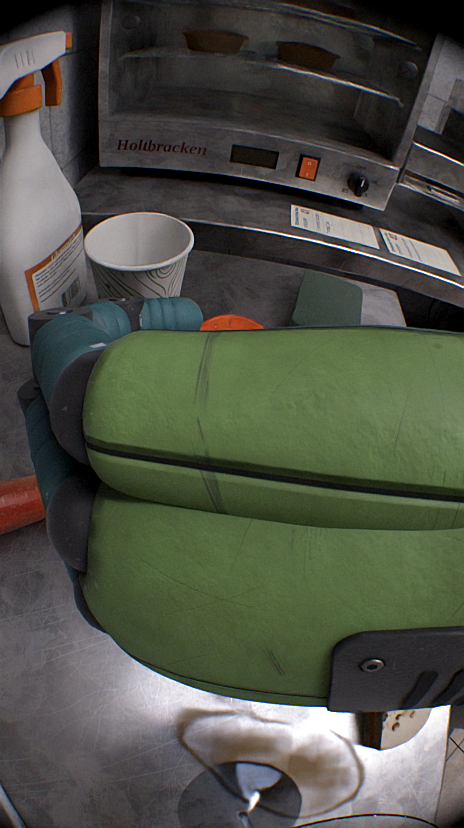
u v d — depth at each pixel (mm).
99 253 284
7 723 182
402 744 200
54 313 73
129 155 501
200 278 412
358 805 174
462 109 506
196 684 59
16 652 211
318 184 522
